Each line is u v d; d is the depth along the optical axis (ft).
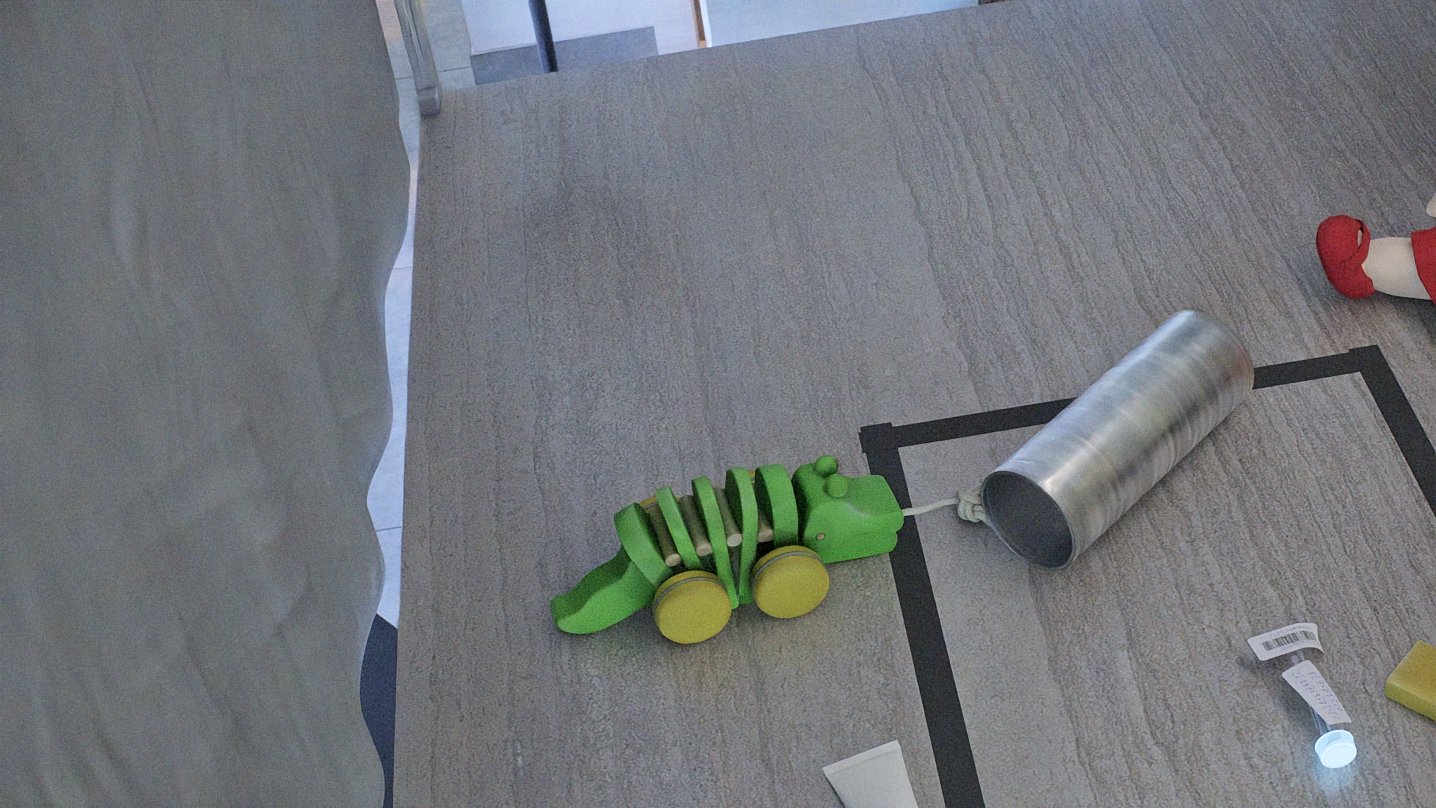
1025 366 4.631
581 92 5.819
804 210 5.220
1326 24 5.657
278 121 4.048
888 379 4.652
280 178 4.053
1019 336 4.718
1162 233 4.967
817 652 4.019
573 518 4.409
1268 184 5.078
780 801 3.736
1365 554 4.043
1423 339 4.540
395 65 11.850
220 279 3.434
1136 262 4.887
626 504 4.424
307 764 3.386
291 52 4.193
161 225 2.987
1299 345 4.575
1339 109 5.310
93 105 2.756
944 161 5.322
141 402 2.789
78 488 2.419
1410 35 5.565
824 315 4.866
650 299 4.998
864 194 5.245
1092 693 3.850
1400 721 3.698
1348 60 5.495
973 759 3.759
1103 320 4.728
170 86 3.268
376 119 5.158
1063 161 5.260
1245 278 4.790
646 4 11.292
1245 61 5.547
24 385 2.283
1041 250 4.969
